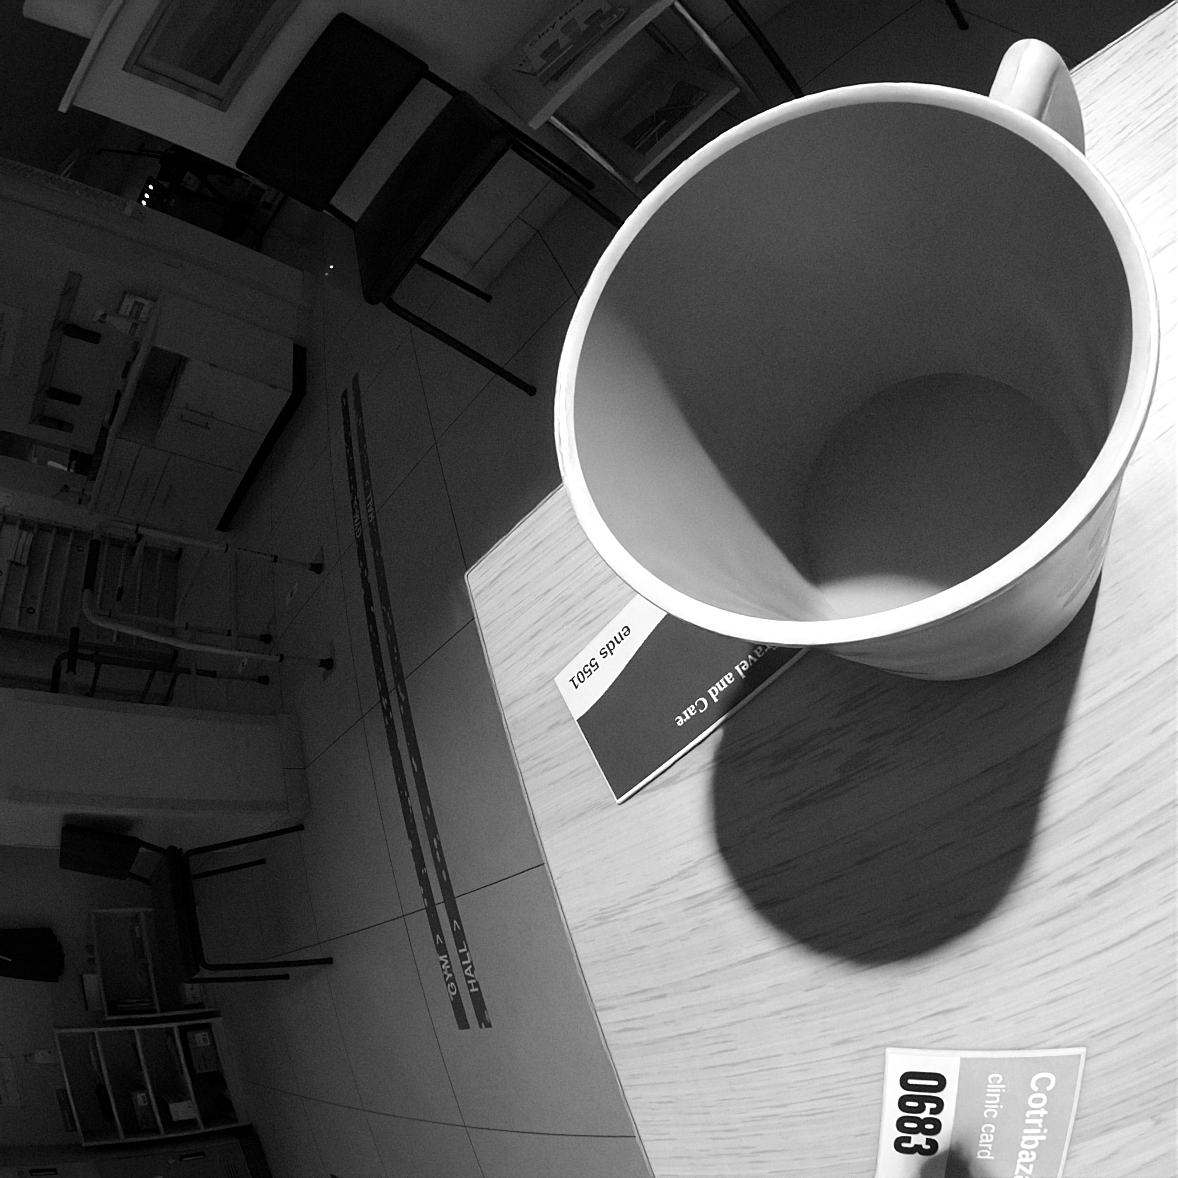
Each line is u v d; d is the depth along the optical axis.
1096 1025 0.091
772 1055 0.145
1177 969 0.082
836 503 0.153
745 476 0.138
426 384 1.854
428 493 1.715
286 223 4.251
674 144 1.082
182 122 0.996
